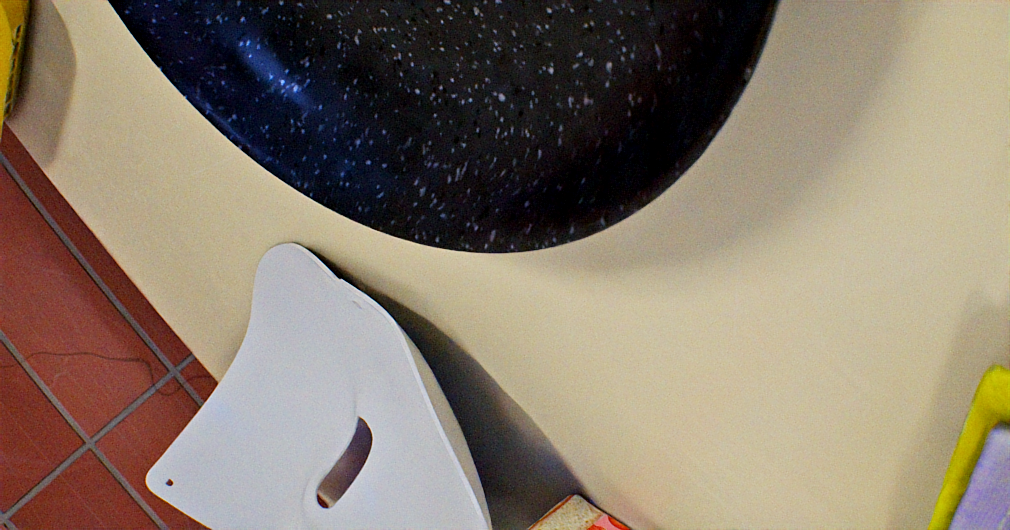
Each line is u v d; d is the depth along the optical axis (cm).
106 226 49.1
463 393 37.2
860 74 20.2
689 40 20.3
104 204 47.7
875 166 21.2
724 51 18.8
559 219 23.2
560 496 37.4
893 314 23.2
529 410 35.2
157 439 53.5
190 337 50.5
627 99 22.3
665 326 28.4
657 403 30.7
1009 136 18.8
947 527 22.8
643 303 28.4
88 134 44.3
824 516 29.0
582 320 30.5
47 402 51.2
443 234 25.9
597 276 28.9
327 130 28.6
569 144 23.8
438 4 25.3
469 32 25.2
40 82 44.5
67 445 51.0
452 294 33.9
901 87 19.8
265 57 29.3
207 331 48.6
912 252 21.9
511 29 24.3
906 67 19.4
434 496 38.2
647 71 21.7
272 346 43.4
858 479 27.2
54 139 47.2
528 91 24.8
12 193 53.4
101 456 51.8
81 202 49.5
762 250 24.6
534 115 24.7
